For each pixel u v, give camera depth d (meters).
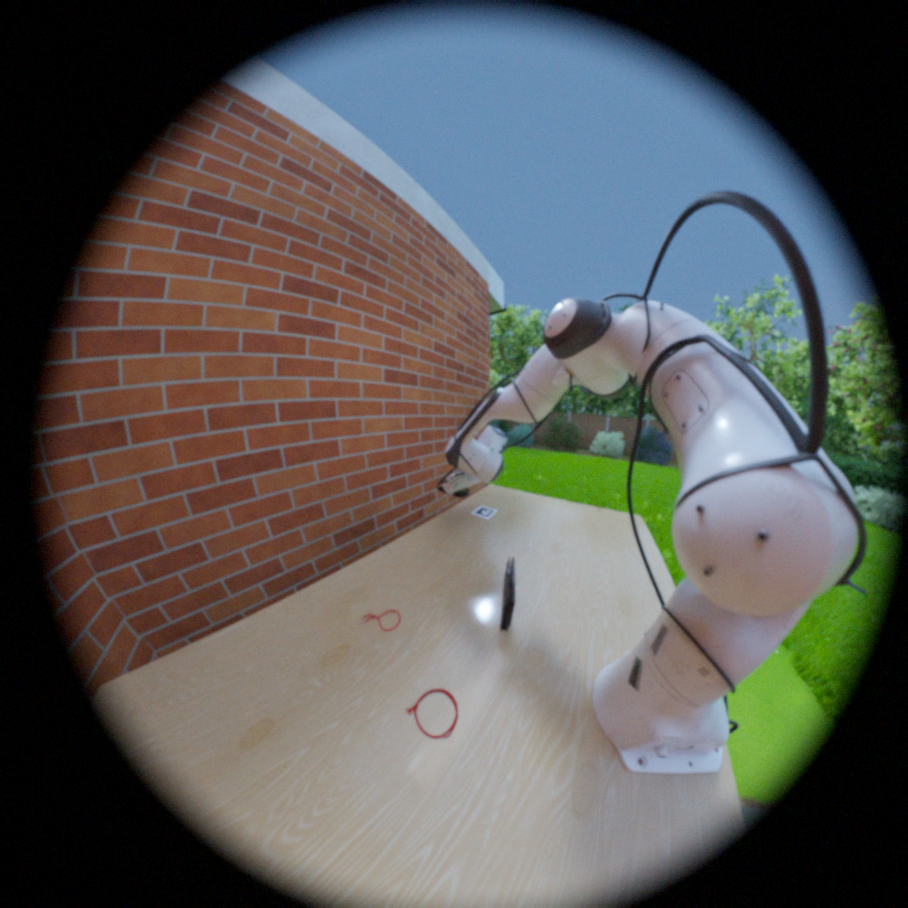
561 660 0.227
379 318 0.667
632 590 0.333
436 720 0.152
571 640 0.259
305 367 0.478
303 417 0.509
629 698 0.107
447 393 1.142
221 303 0.203
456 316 1.082
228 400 0.296
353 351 0.614
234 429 0.324
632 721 0.088
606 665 0.197
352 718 0.132
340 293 0.498
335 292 0.481
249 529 0.376
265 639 0.188
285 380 0.432
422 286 0.806
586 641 0.250
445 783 0.079
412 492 1.012
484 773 0.090
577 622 0.294
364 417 0.717
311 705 0.128
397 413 0.858
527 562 0.493
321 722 0.113
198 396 0.221
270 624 0.220
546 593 0.381
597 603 0.326
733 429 0.058
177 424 0.182
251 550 0.377
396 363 0.798
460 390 1.248
